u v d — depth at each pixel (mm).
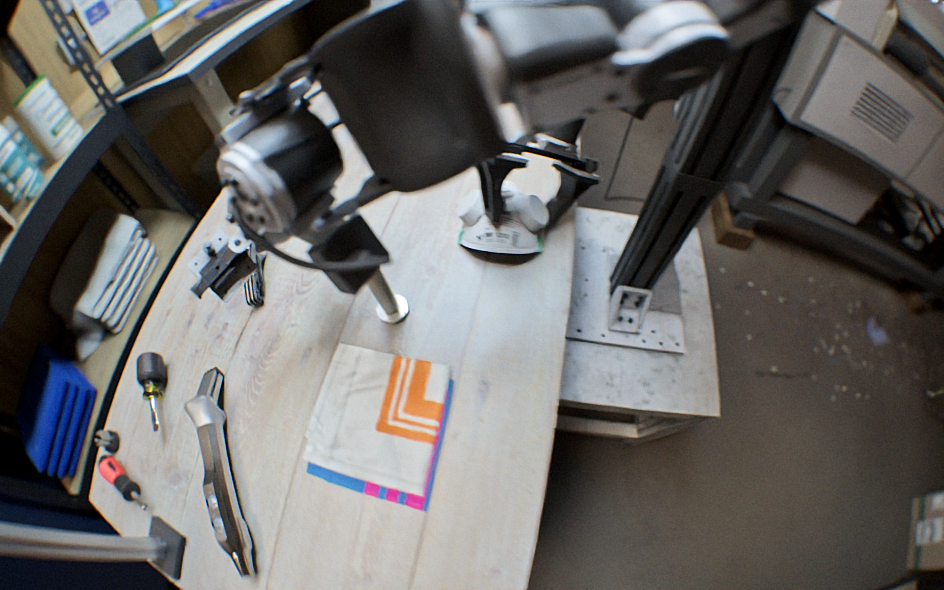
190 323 387
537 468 300
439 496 292
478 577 257
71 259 580
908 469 725
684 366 583
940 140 413
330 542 271
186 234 772
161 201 938
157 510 271
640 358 596
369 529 278
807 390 972
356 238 219
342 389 333
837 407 924
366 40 113
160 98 516
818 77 576
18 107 208
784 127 829
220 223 471
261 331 377
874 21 327
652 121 1690
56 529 308
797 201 1156
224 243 242
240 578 247
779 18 98
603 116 1705
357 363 346
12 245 269
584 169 381
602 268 674
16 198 340
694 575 753
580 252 694
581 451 958
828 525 732
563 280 390
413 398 327
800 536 741
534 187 460
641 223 481
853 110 582
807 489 812
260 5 591
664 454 934
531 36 113
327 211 196
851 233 989
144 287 700
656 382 573
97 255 612
